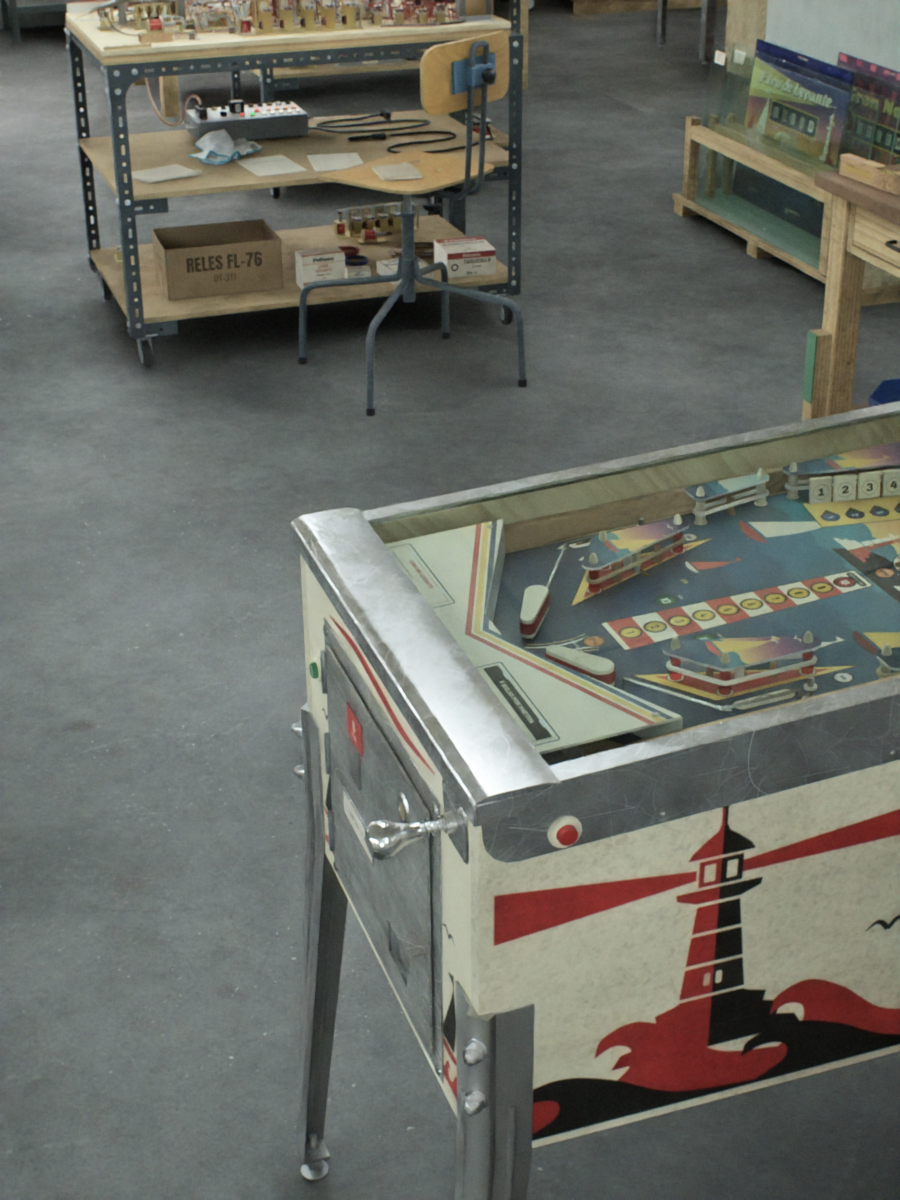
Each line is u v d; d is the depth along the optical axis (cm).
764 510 202.8
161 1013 263.6
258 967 272.9
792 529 198.2
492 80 450.6
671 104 823.5
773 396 487.4
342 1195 231.4
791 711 153.2
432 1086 249.4
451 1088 167.7
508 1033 156.4
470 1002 156.7
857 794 158.3
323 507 424.4
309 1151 232.9
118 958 275.0
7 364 515.7
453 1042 164.4
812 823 158.0
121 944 278.1
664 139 760.6
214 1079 251.0
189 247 537.4
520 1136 162.4
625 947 157.0
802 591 185.5
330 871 213.6
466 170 461.9
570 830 147.7
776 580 188.0
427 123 561.5
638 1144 239.1
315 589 189.3
